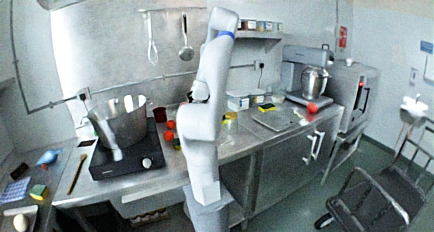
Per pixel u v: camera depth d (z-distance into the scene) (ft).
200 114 1.297
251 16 3.782
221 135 2.887
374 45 5.507
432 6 2.042
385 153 5.898
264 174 3.061
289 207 4.505
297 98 4.001
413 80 4.008
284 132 2.876
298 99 3.975
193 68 3.672
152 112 3.579
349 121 3.919
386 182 3.473
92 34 2.419
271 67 4.685
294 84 4.362
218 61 1.508
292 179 3.784
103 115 2.453
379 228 2.350
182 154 2.446
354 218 2.667
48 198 1.422
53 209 1.349
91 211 3.689
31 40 1.747
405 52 4.157
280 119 3.201
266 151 2.797
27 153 2.231
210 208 1.667
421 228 2.127
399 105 5.051
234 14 1.816
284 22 4.283
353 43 6.505
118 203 1.885
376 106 6.224
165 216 3.663
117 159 1.945
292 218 4.141
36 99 2.203
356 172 5.293
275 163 3.090
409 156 4.727
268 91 4.978
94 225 3.751
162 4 2.814
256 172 3.122
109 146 2.109
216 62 1.497
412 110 3.890
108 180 1.907
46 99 2.341
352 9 5.692
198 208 1.669
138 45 2.946
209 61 1.508
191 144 1.471
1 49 1.323
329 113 3.496
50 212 1.259
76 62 2.455
